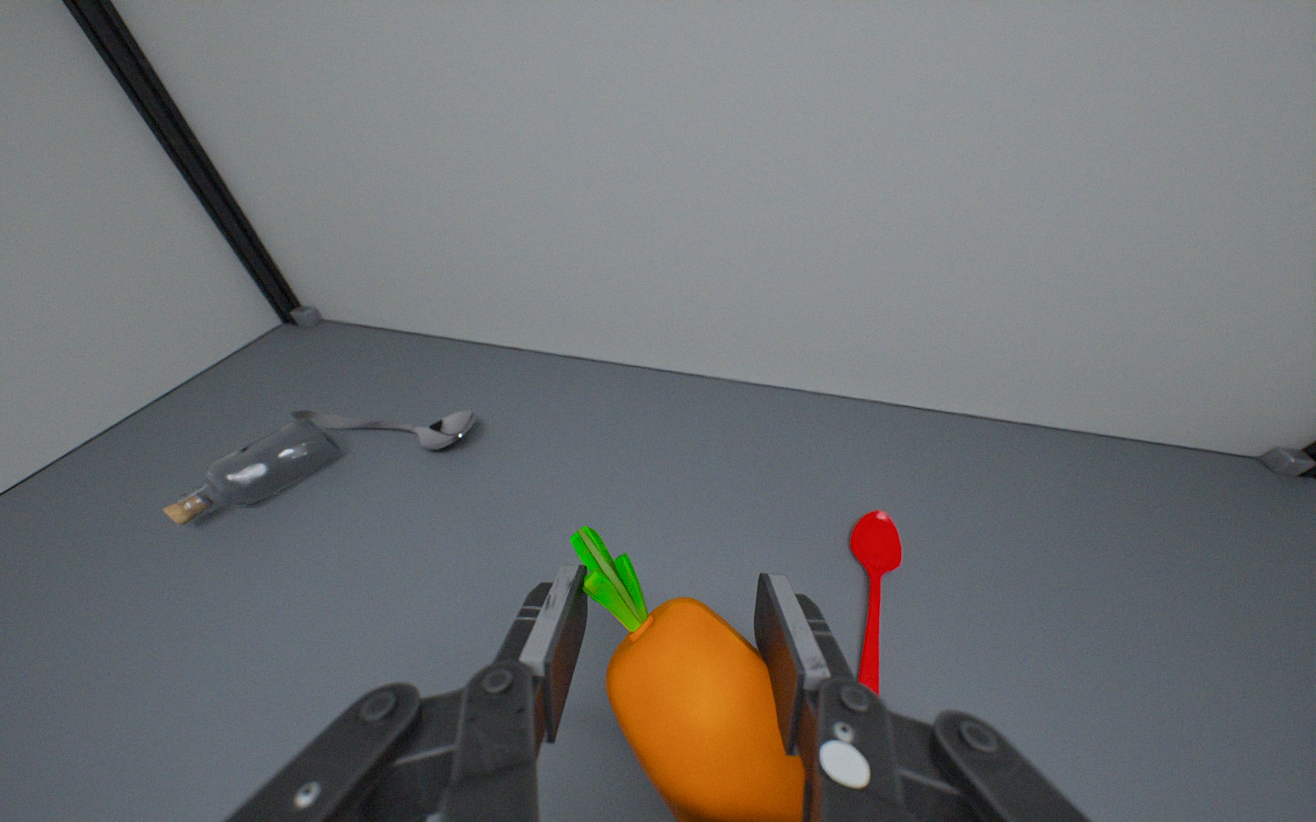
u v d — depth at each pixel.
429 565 0.286
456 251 0.405
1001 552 0.310
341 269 0.447
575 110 0.307
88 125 0.326
